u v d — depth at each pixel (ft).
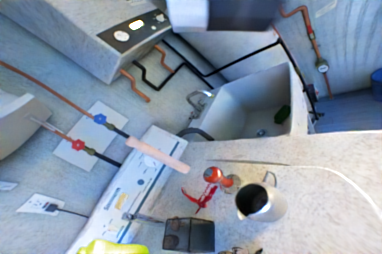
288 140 1.001
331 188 0.584
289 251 0.528
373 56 2.528
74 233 1.448
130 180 1.599
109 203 1.422
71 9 1.048
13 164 1.229
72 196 1.540
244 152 1.237
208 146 1.660
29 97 0.915
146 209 1.542
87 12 1.125
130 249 0.981
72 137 1.623
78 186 1.618
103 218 1.331
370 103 2.779
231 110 3.118
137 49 1.570
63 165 1.549
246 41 2.171
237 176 1.047
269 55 2.333
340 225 0.485
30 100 0.926
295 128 1.350
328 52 2.731
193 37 2.425
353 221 0.473
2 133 0.930
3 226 1.170
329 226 0.501
